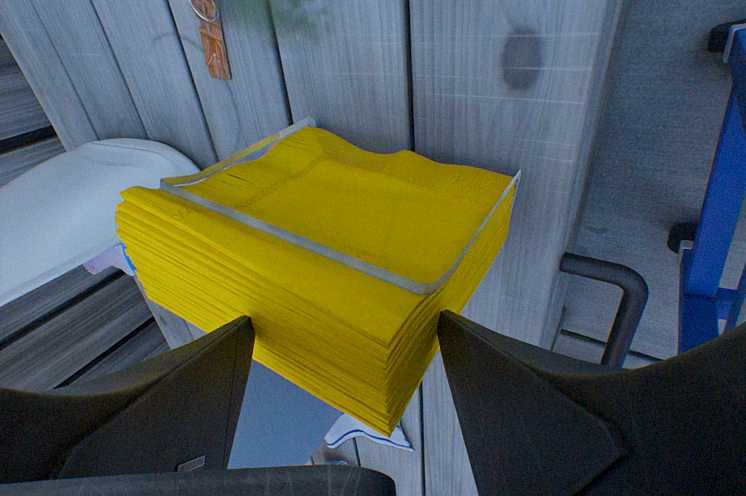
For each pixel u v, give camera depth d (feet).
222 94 0.952
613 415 0.190
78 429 0.187
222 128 1.016
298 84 0.826
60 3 1.084
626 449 0.183
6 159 1.664
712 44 1.719
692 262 1.719
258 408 0.805
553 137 0.629
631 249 2.493
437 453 1.307
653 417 0.166
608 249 2.567
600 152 2.299
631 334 0.798
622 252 2.531
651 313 2.642
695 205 2.198
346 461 1.725
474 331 0.371
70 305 2.017
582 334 2.999
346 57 0.739
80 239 0.888
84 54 1.151
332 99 0.803
